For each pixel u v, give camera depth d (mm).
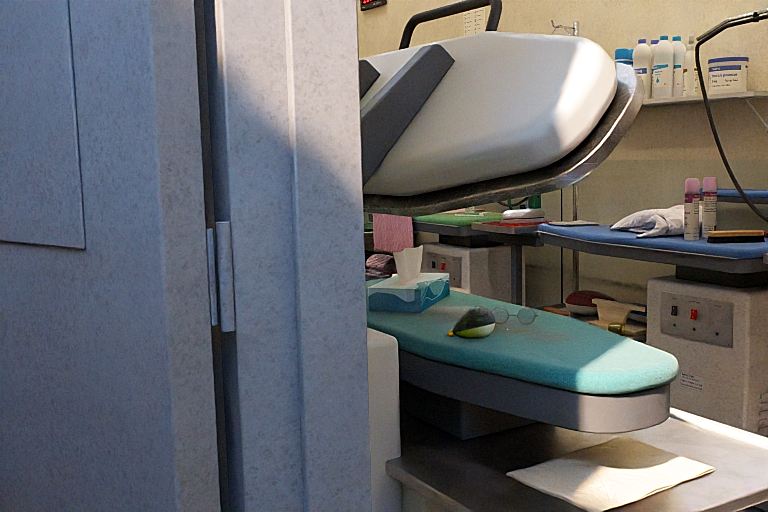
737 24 3129
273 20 780
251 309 796
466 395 1541
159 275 741
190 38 744
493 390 1492
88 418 846
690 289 3122
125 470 812
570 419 1379
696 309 3099
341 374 836
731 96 3273
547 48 1362
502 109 1337
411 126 1543
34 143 845
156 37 718
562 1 4316
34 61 828
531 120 1257
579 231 3560
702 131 3644
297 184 794
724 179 3569
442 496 1391
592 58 1262
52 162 827
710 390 3083
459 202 1444
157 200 731
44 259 866
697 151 3676
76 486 876
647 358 1417
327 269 818
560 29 4346
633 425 1364
